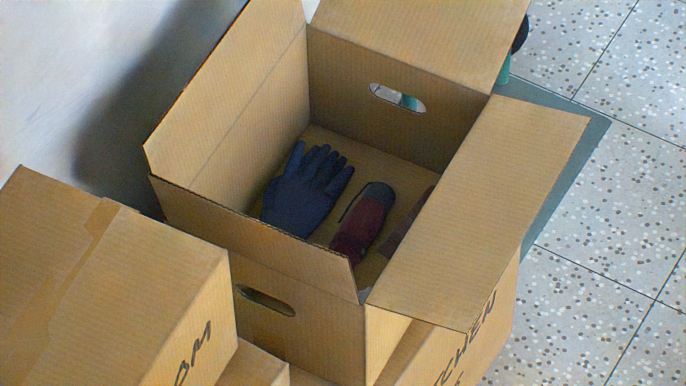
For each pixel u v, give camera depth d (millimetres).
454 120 2704
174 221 2488
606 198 3250
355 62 2714
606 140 3322
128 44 2524
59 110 2432
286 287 2483
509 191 2500
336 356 2558
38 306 2118
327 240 2751
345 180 2775
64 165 2507
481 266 2427
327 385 2618
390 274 2445
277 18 2620
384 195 2747
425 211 2503
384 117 2780
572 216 3229
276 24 2622
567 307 3124
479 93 2631
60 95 2418
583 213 3232
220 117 2556
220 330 2242
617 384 3039
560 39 3456
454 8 2659
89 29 2413
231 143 2616
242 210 2756
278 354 2631
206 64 2481
